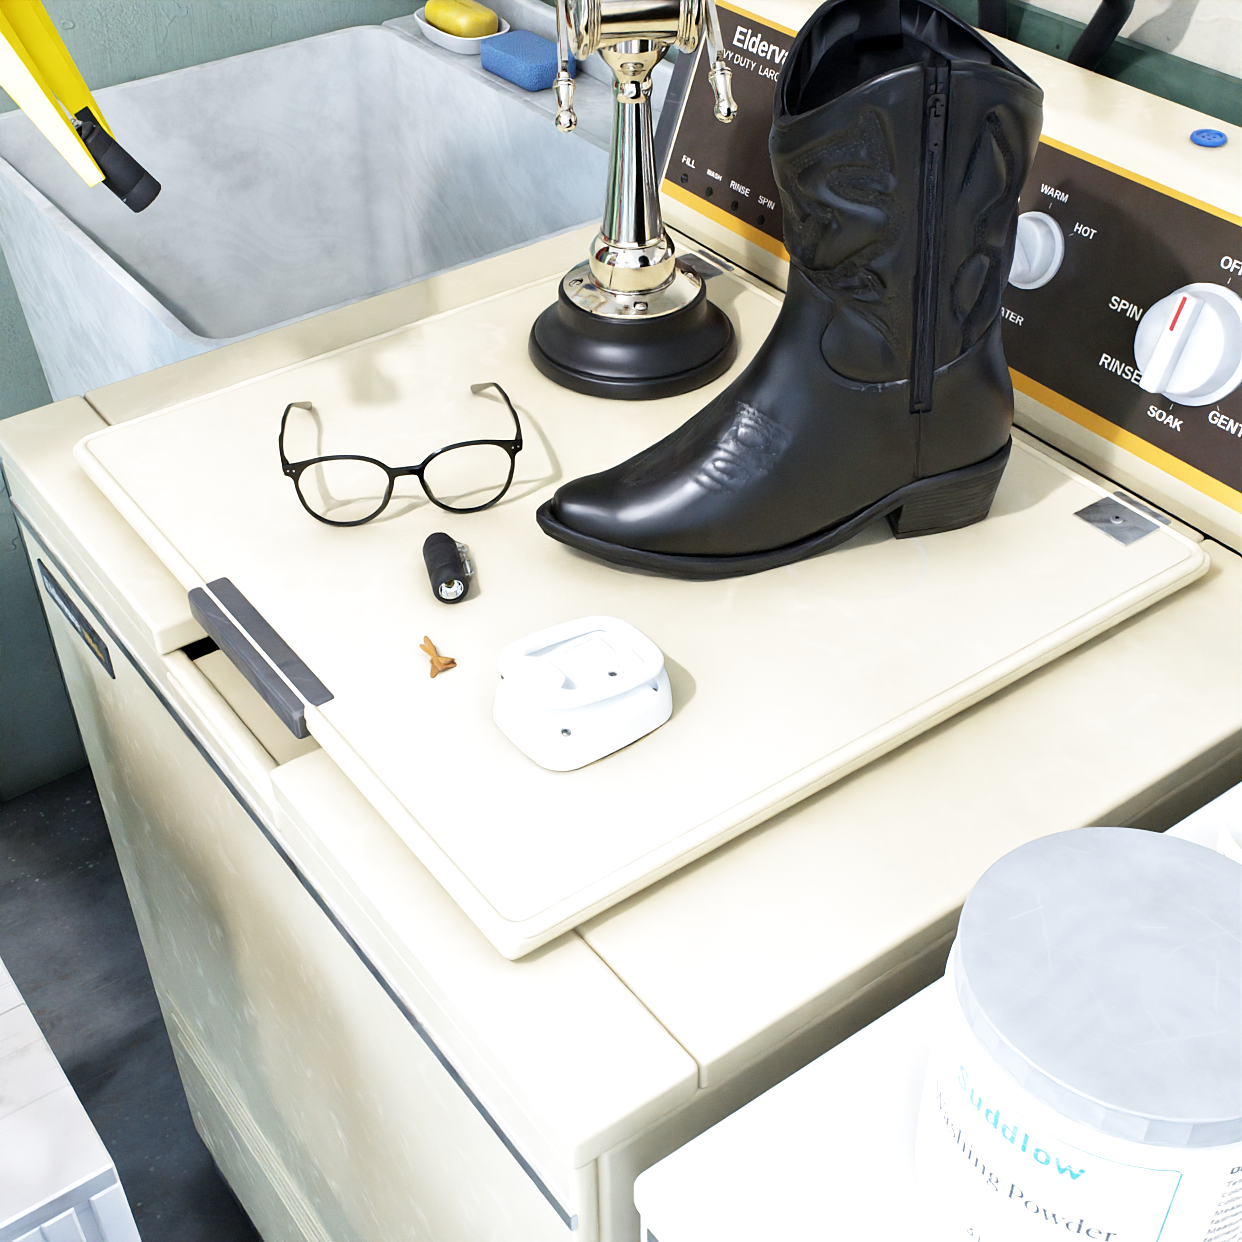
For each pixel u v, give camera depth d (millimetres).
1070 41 1186
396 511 981
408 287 1242
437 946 749
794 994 725
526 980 733
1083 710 865
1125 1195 543
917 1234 635
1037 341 1057
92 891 2003
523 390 1085
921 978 783
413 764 813
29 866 2037
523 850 767
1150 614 925
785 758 812
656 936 752
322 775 837
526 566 937
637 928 755
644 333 1066
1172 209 978
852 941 747
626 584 922
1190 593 939
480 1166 803
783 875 779
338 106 1806
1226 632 912
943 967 791
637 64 983
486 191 1717
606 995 726
